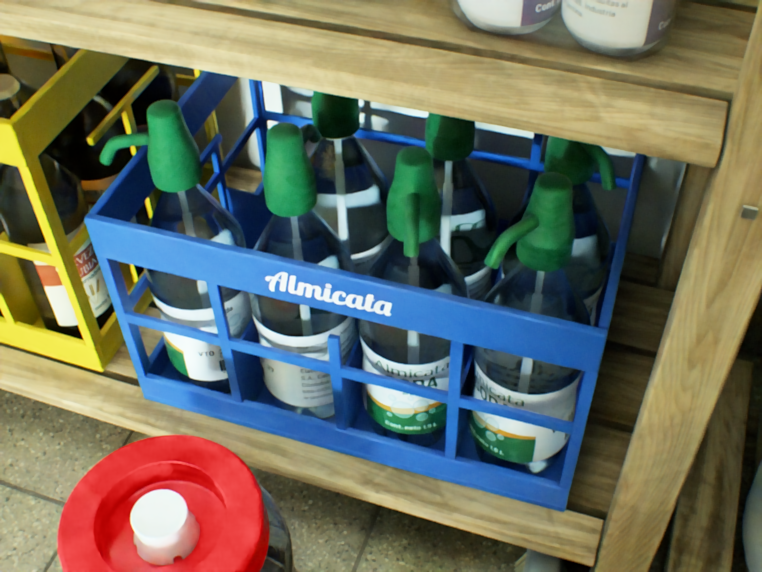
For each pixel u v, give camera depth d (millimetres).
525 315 689
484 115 530
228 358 852
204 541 735
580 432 764
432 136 786
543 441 823
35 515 998
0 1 609
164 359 962
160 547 710
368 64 547
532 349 709
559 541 835
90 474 747
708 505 923
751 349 1129
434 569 947
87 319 926
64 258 863
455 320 714
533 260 700
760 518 830
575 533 840
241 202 1024
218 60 567
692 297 570
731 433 981
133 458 757
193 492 766
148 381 926
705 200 544
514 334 704
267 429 917
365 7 591
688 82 529
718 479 943
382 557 958
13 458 1048
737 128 479
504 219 1134
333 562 955
